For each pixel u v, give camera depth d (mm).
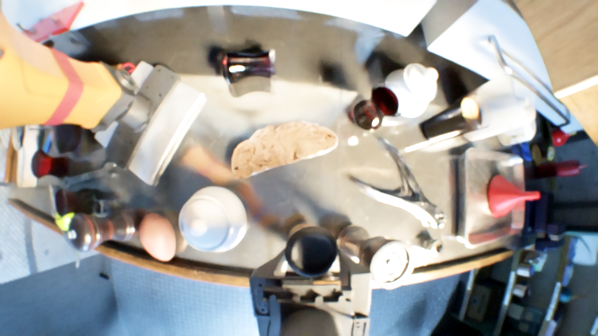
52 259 471
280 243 334
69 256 600
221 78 353
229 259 317
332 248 242
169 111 318
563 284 489
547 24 86
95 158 291
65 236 229
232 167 320
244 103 354
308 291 164
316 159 361
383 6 238
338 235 350
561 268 521
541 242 385
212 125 341
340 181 363
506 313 789
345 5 248
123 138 288
